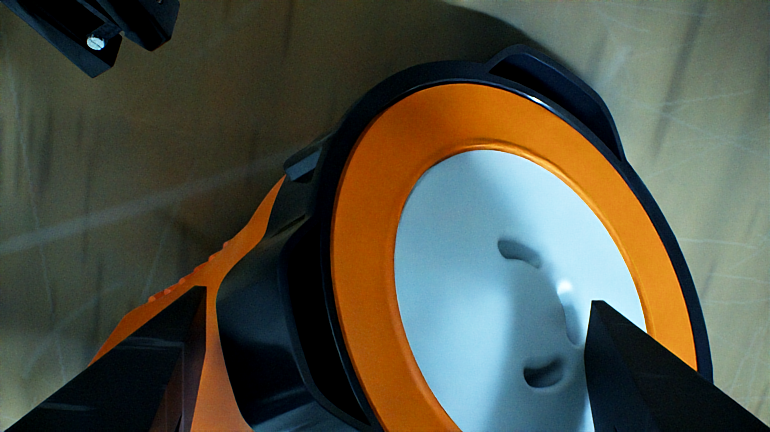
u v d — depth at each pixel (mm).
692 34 286
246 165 305
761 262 317
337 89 294
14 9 234
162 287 323
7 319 328
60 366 336
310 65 291
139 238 315
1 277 321
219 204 310
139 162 304
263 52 290
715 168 304
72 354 333
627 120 297
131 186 308
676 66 290
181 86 294
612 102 295
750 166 303
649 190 307
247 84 294
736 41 287
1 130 300
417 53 289
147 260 318
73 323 328
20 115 298
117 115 298
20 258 319
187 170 305
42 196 309
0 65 292
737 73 291
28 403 342
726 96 294
